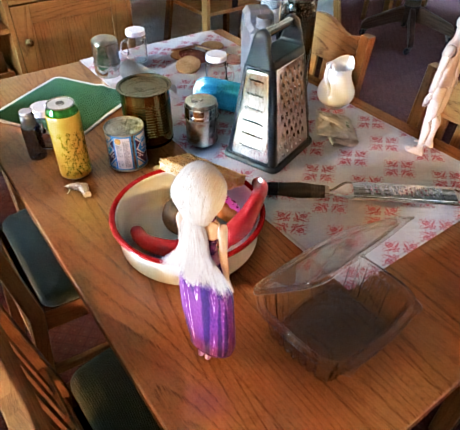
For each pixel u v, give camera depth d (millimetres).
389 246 760
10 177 888
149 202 818
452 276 713
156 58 1324
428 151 977
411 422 541
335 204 840
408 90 2885
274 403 555
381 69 3119
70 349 1464
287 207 831
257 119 867
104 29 2054
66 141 823
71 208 821
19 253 1155
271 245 758
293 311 658
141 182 783
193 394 562
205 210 415
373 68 3130
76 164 858
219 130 1029
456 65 853
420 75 3056
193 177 406
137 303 665
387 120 1076
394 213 823
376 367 593
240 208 774
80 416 938
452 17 3953
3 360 485
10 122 1037
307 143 976
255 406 552
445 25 3418
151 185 802
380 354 608
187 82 1210
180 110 1095
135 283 693
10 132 1011
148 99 898
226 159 943
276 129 864
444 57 825
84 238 764
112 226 691
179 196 417
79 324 1536
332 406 553
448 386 575
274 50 841
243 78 842
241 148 922
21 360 692
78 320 1548
